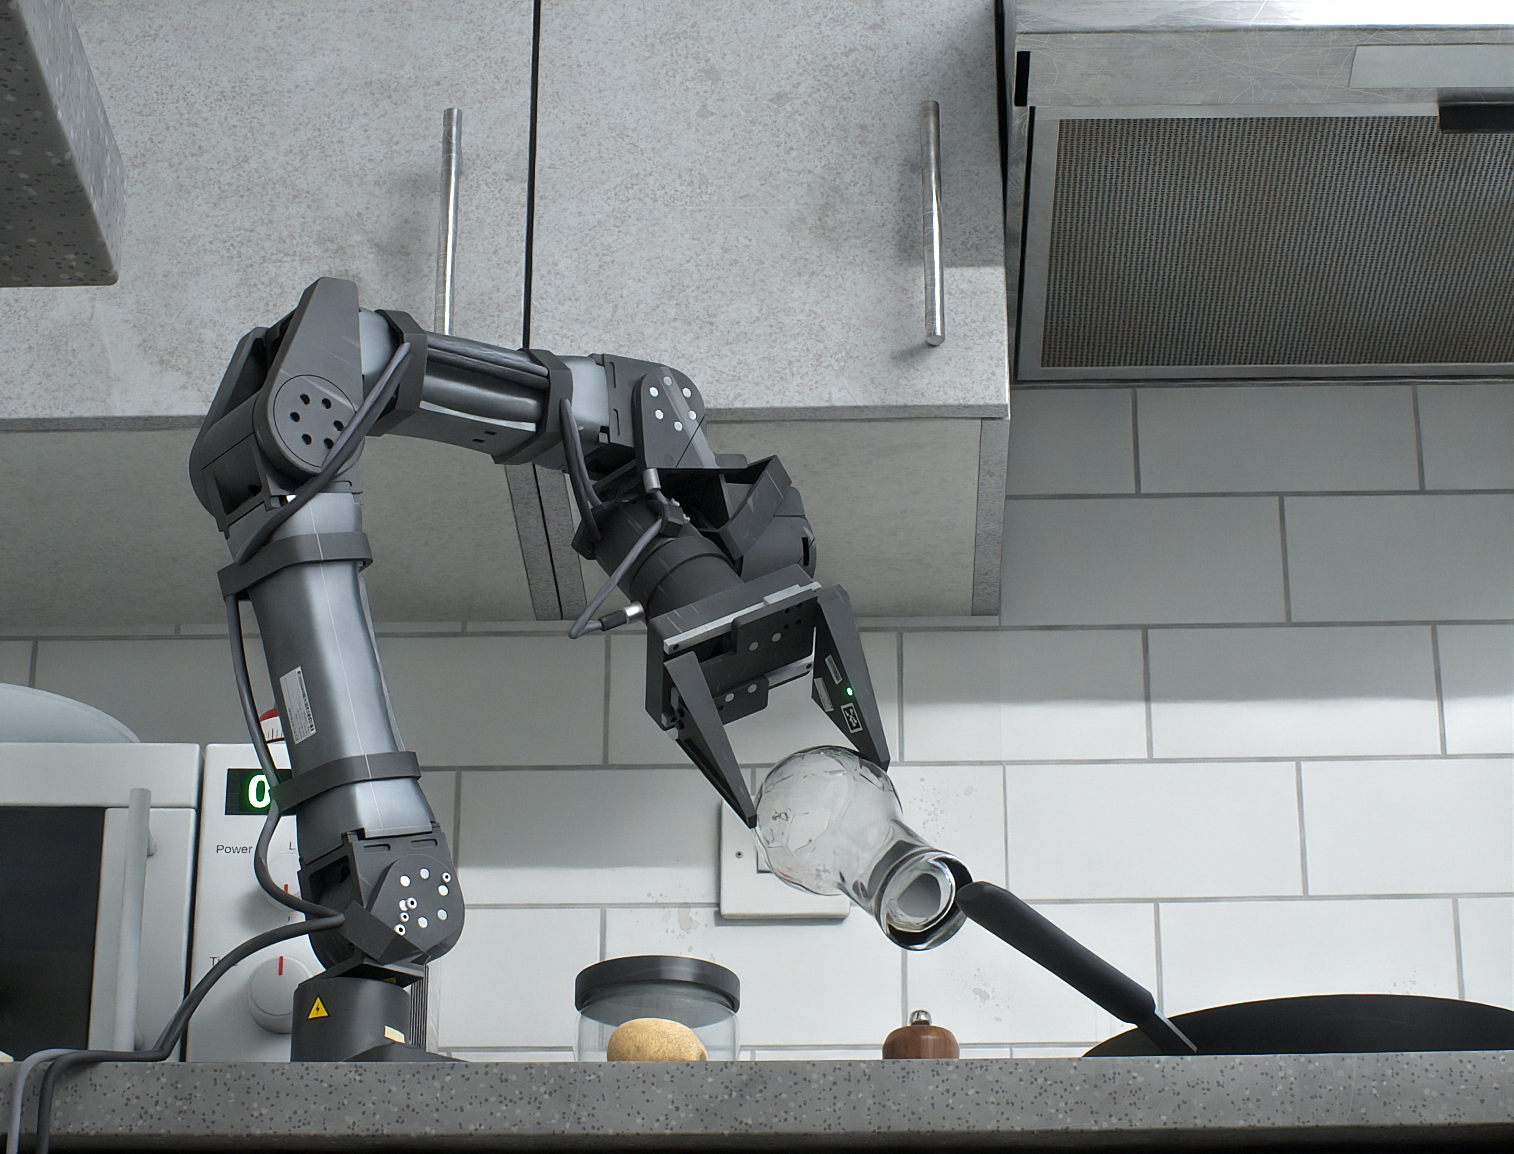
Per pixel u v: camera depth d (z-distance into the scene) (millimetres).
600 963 2341
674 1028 1877
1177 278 2527
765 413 2322
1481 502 2614
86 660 2606
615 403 2168
